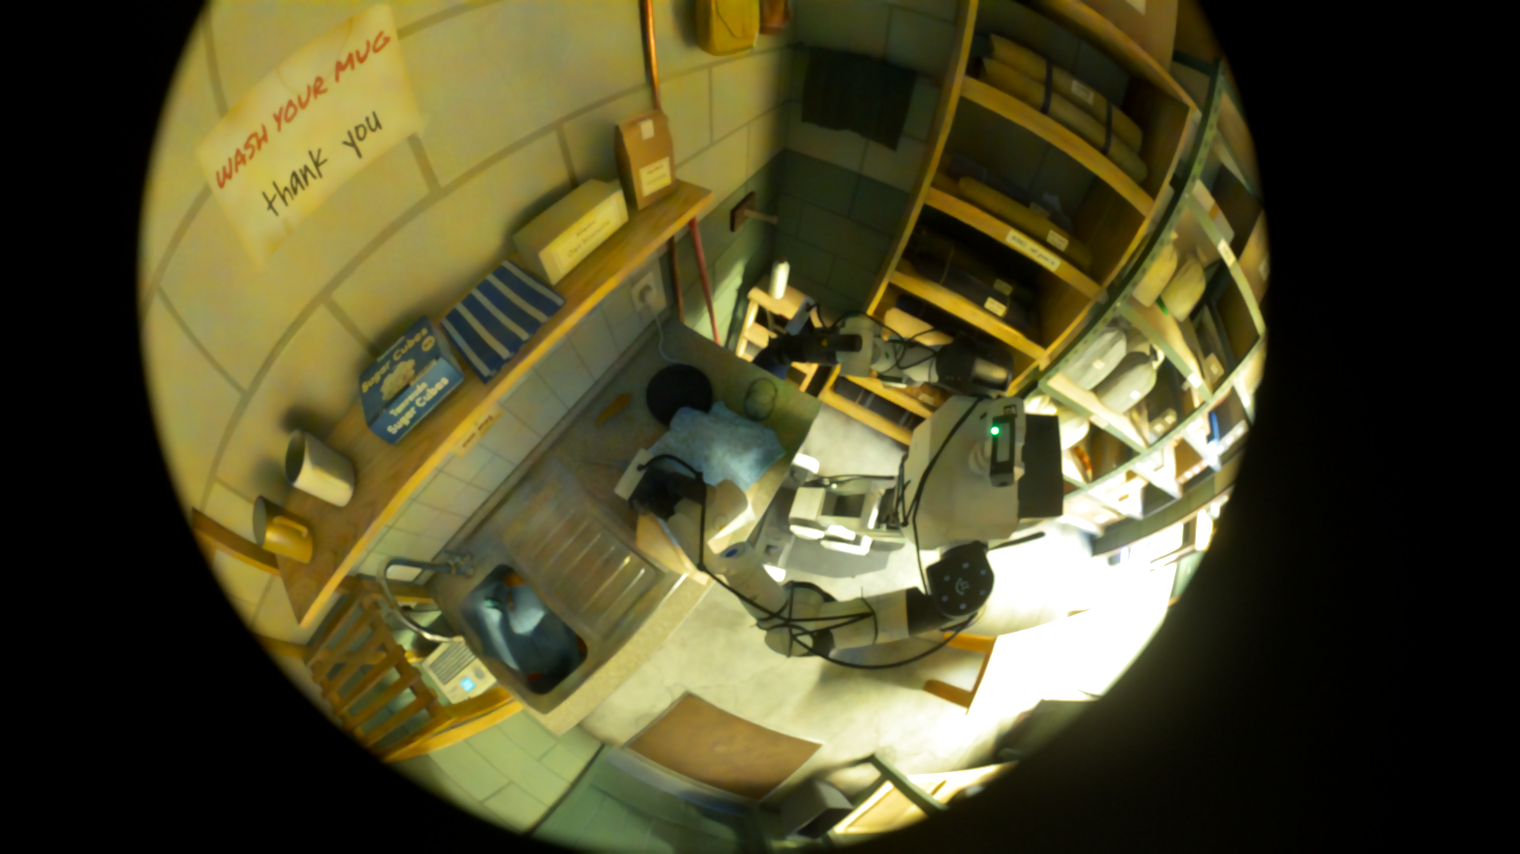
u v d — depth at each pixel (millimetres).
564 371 719
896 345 762
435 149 321
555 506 653
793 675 734
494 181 423
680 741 470
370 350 312
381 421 238
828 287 1702
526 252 421
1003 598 688
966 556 263
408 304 358
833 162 1263
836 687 641
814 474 1310
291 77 99
